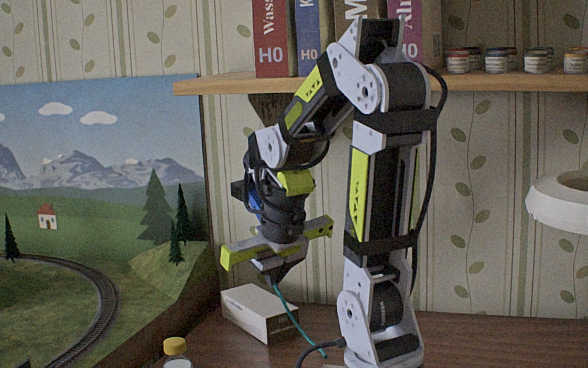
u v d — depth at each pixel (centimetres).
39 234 137.0
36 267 129.3
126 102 123.0
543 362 92.5
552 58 90.1
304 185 92.4
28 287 115.7
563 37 97.3
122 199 128.1
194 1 114.9
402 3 86.2
